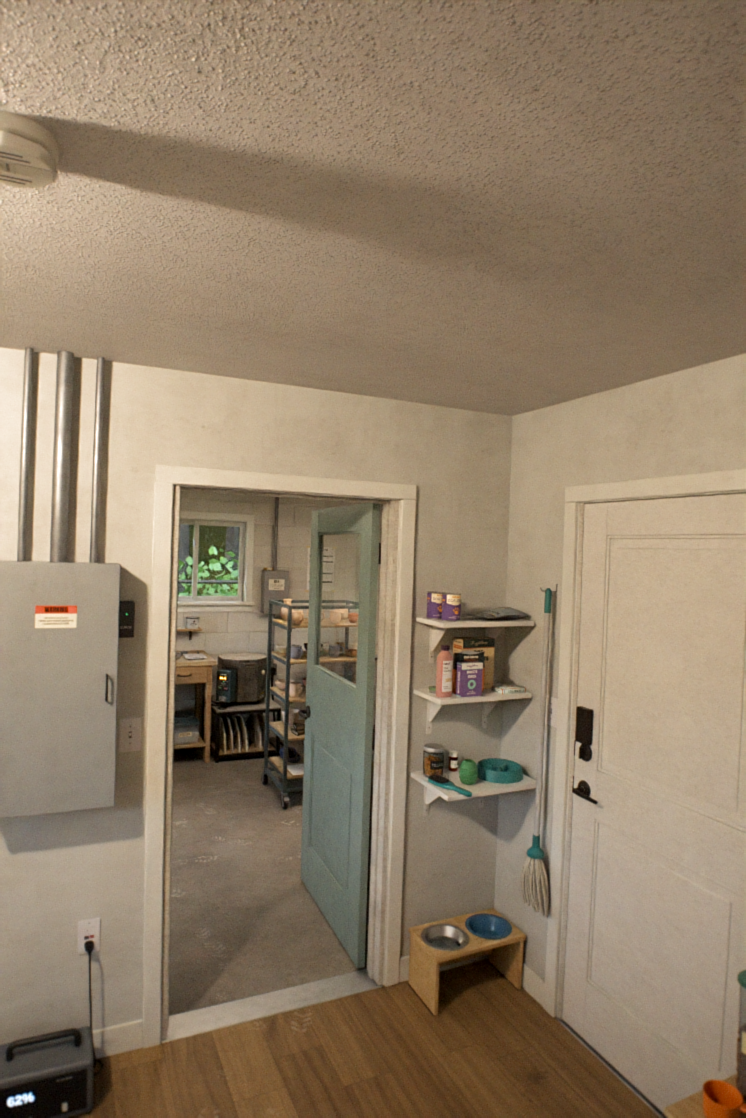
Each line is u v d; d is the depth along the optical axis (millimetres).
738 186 1069
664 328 1762
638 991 2226
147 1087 2163
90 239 1347
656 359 2041
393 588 2743
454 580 2865
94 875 2279
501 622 2703
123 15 756
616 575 2392
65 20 764
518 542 2911
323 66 836
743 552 1938
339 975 2812
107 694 2133
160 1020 2362
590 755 2464
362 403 2670
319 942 3051
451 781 2641
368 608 2842
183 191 1153
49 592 2082
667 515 2188
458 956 2605
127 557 2310
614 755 2373
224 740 5663
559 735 2607
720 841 1966
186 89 886
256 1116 2068
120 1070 2230
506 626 2972
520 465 2913
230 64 836
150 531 2340
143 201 1190
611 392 2430
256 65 837
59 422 2153
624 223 1212
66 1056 2048
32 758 2069
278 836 4183
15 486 2159
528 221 1221
